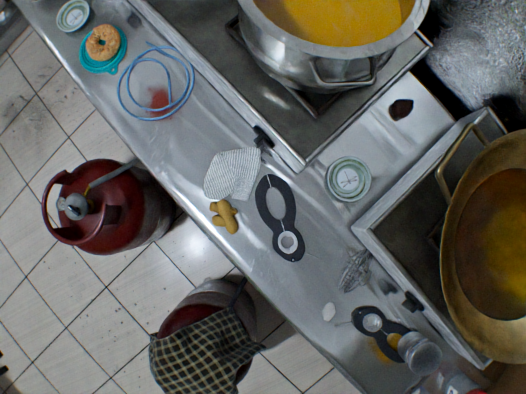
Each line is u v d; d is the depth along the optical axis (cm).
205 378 85.9
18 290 146.8
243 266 79.9
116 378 145.5
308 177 80.6
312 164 80.7
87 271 147.3
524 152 54.2
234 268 147.5
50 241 147.7
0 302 146.5
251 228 80.2
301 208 80.4
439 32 66.6
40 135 149.4
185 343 89.1
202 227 80.3
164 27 68.4
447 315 64.1
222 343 94.8
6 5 134.1
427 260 64.5
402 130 81.0
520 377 72.5
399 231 64.7
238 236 80.2
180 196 80.5
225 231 80.2
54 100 150.0
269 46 48.8
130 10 82.1
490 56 59.3
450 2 57.4
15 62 150.8
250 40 53.8
